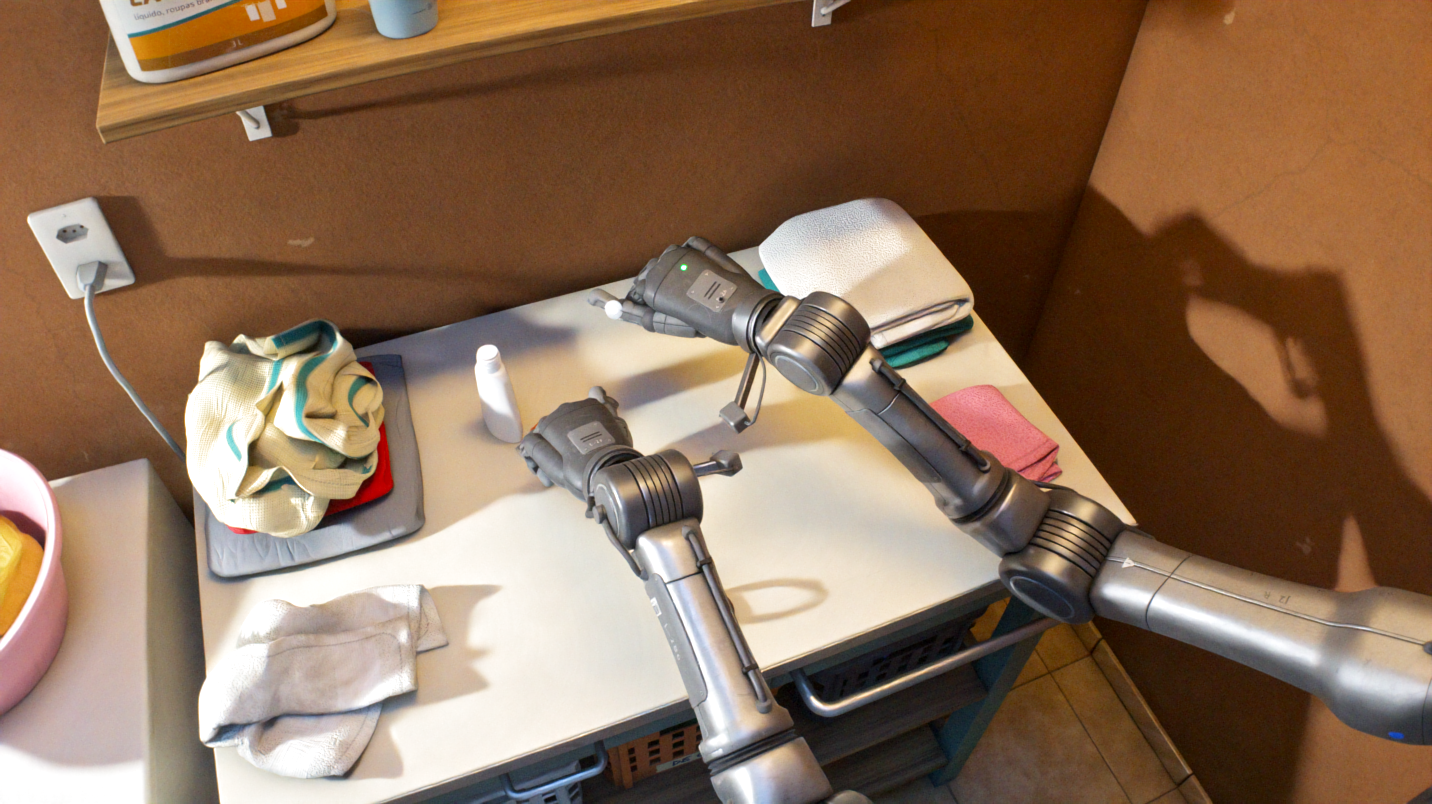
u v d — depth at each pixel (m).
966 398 1.154
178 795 0.951
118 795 0.871
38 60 0.834
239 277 1.096
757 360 0.962
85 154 0.918
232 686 0.846
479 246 1.203
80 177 0.932
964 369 1.229
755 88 1.194
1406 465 1.125
